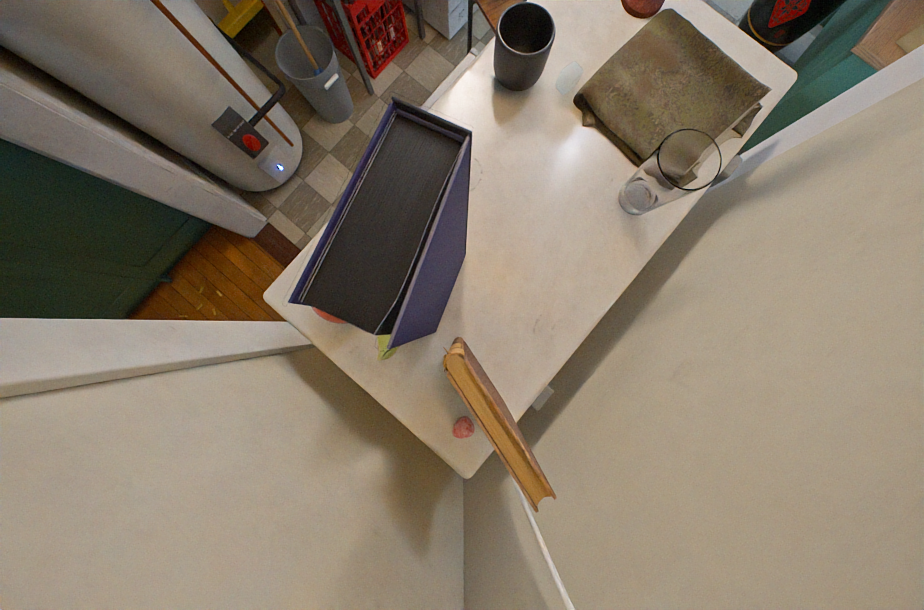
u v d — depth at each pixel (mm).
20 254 765
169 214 999
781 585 127
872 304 174
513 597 242
